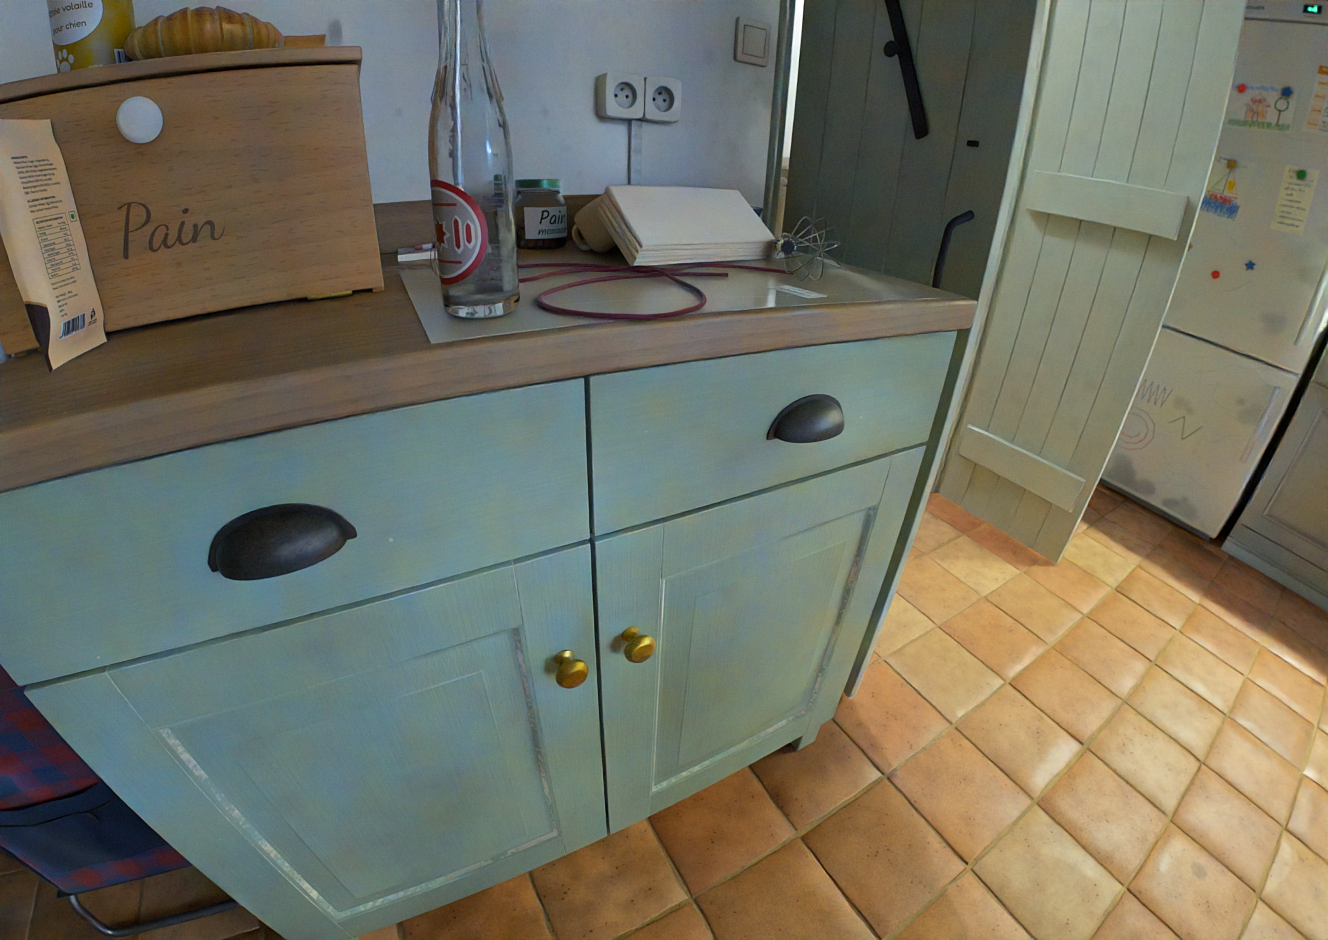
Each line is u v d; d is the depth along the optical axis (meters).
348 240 0.433
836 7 0.758
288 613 0.363
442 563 0.410
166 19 0.310
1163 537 1.686
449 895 0.652
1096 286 1.246
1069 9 1.059
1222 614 1.324
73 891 0.531
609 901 0.768
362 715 0.440
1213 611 1.338
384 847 0.540
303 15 0.532
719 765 0.828
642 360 0.401
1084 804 0.880
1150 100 0.988
